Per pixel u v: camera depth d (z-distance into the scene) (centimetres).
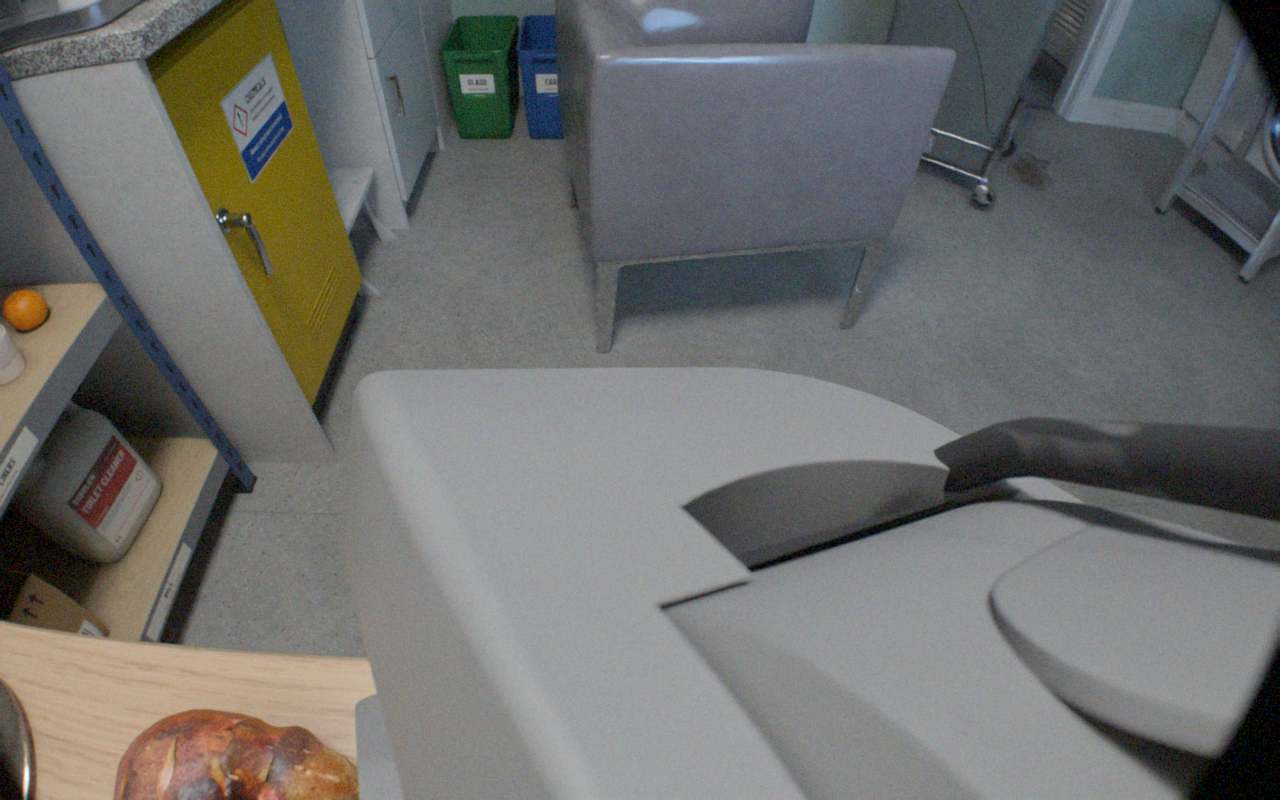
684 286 173.0
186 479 111.1
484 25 229.5
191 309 98.6
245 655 25.1
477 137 227.2
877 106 113.8
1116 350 158.9
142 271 92.3
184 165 79.7
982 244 189.5
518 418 6.3
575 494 5.1
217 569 114.9
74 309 83.8
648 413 7.2
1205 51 226.5
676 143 113.5
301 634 107.4
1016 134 243.5
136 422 121.4
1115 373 153.1
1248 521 122.3
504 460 5.4
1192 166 191.8
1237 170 186.4
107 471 94.8
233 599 111.1
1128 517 5.8
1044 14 156.5
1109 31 225.3
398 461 5.2
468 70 207.6
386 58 159.1
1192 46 226.0
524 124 236.2
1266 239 169.7
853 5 226.6
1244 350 160.4
